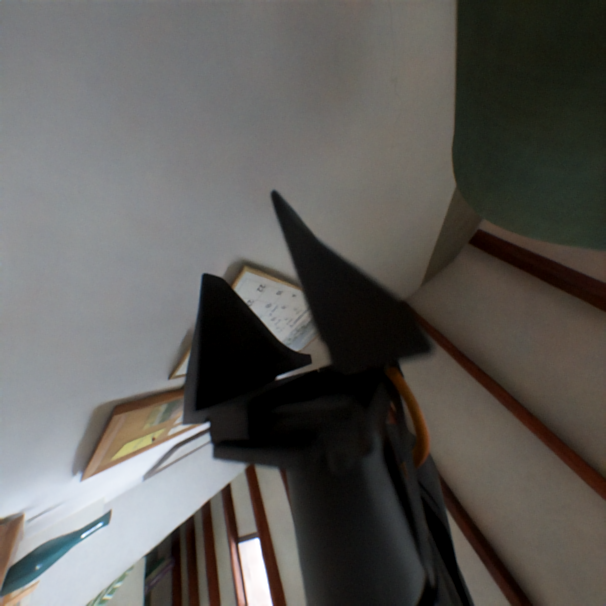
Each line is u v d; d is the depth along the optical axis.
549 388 0.740
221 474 1.213
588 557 0.610
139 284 0.145
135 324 0.172
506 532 0.735
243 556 1.643
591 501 0.629
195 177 0.113
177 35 0.074
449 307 1.018
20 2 0.055
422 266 0.692
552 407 0.726
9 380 0.146
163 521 0.916
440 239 0.534
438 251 0.641
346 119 0.136
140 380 0.246
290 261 0.229
